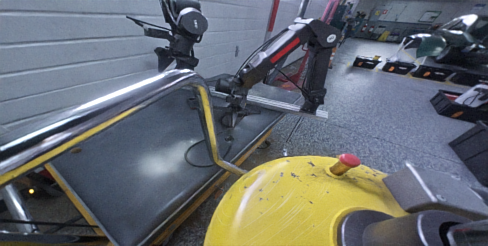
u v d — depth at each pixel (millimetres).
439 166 1128
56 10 513
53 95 609
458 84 2873
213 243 168
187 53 474
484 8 6962
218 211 203
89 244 311
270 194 195
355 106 1836
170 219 362
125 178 405
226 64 1435
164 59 502
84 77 658
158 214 341
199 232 694
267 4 1479
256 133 603
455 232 95
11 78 509
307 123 1471
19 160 61
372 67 3346
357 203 182
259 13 1448
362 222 154
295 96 897
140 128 572
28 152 63
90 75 671
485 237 82
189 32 399
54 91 607
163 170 434
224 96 809
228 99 474
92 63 657
